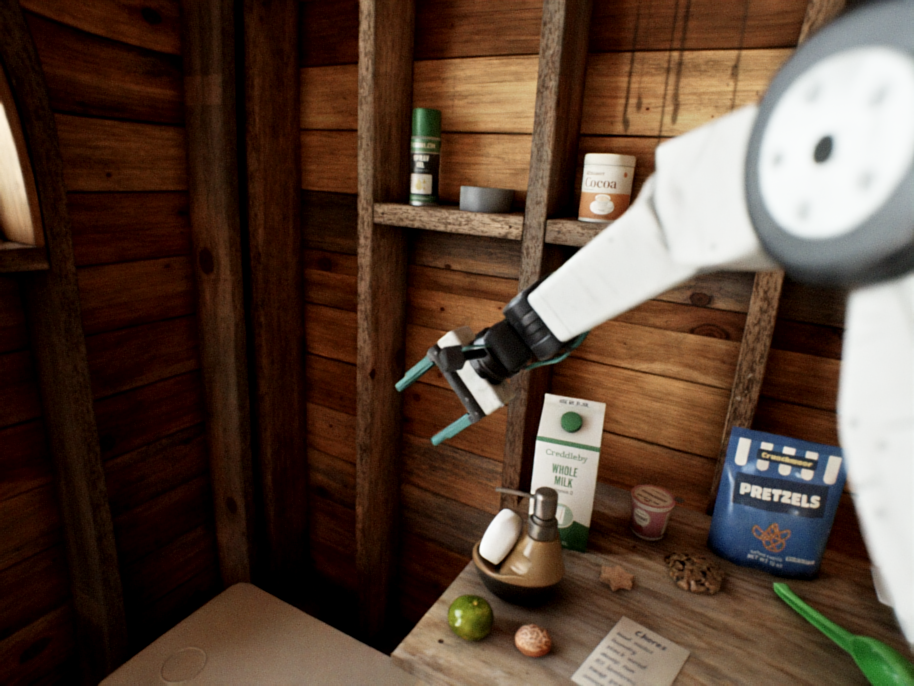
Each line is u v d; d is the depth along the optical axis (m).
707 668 0.670
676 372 1.129
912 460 0.196
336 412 1.630
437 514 1.524
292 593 1.764
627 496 1.050
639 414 1.187
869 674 0.680
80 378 1.118
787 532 0.823
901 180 0.187
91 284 1.245
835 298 0.965
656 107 1.041
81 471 1.162
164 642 1.138
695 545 0.913
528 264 1.074
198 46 1.293
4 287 1.099
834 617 0.767
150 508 1.486
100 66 1.177
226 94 1.296
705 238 0.317
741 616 0.758
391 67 1.195
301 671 1.097
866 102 0.197
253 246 1.433
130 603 1.476
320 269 1.537
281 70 1.370
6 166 0.987
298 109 1.444
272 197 1.424
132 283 1.334
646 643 0.704
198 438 1.591
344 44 1.344
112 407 1.342
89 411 1.147
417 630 0.709
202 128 1.343
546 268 1.093
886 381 0.206
